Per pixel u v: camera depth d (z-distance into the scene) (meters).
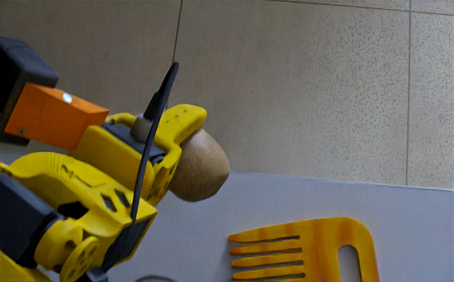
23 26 1.764
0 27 1.766
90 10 1.771
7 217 0.352
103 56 1.730
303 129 1.655
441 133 1.641
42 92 0.407
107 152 0.422
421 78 1.685
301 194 0.668
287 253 0.651
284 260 0.643
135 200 0.389
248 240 0.650
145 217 0.398
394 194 0.665
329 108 1.669
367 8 1.746
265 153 1.640
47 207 0.356
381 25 1.732
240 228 0.660
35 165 0.392
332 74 1.696
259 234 0.651
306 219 0.660
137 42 1.739
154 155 0.429
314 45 1.721
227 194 0.670
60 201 0.384
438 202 0.661
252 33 1.736
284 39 1.728
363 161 1.626
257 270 0.641
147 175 0.416
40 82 0.408
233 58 1.717
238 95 1.686
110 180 0.411
